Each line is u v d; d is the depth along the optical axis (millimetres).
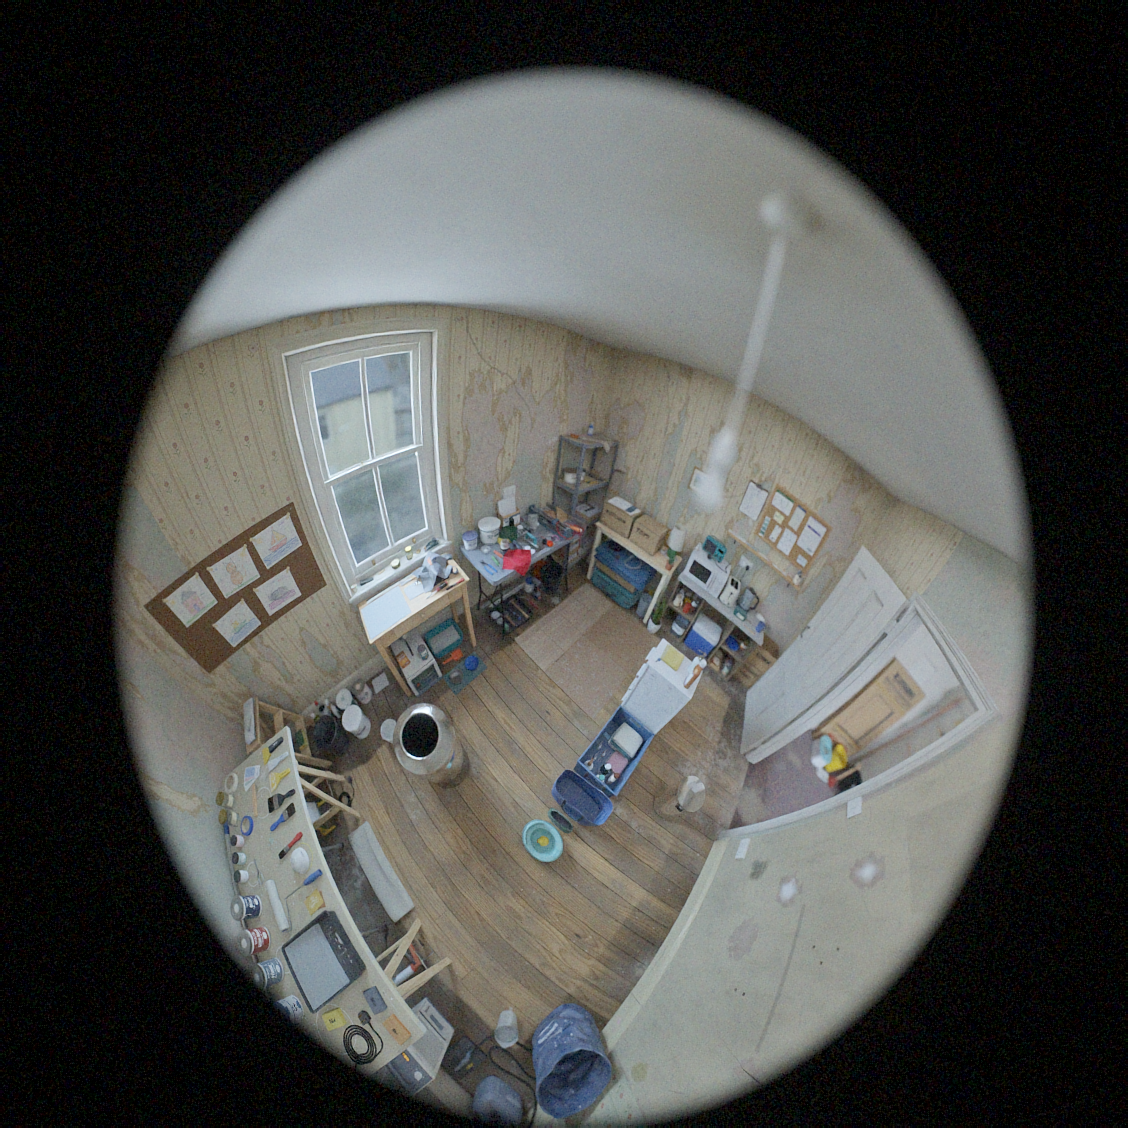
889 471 654
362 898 701
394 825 1165
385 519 1551
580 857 1342
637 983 659
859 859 315
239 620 643
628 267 466
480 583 2475
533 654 2468
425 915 808
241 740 614
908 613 613
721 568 2305
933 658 782
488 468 2002
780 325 398
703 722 2220
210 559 401
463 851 1213
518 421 1954
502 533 2248
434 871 1049
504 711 2033
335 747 1234
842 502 1329
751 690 2419
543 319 1372
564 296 849
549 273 594
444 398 1317
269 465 587
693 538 2678
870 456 750
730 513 2251
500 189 161
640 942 890
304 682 1229
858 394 389
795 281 195
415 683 1968
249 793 402
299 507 853
